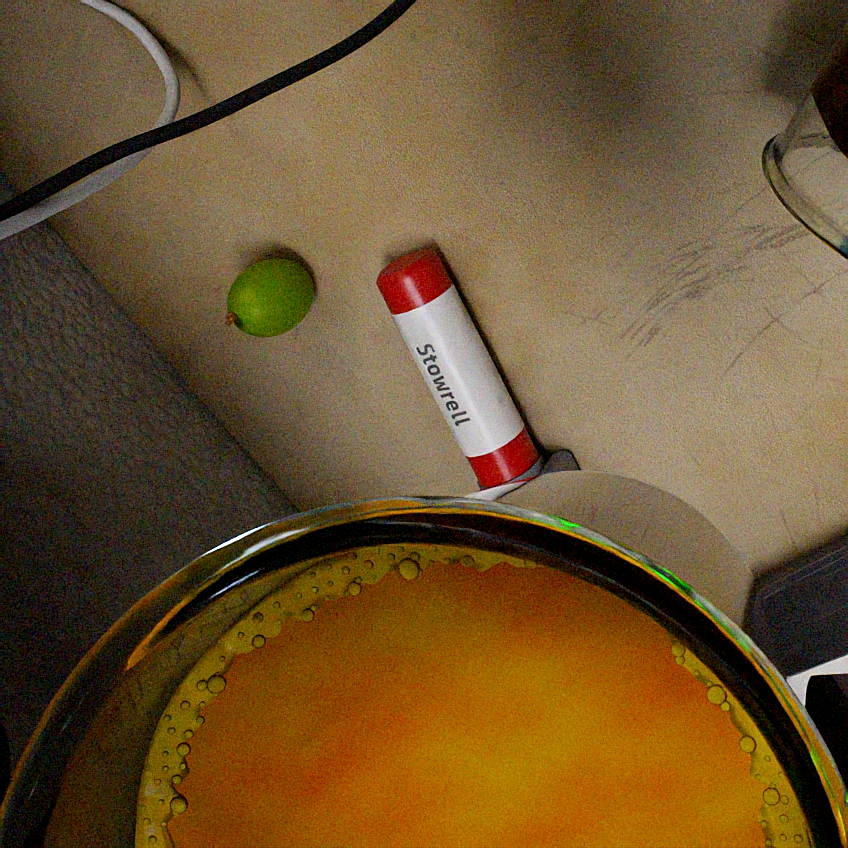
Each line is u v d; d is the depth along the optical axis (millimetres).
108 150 387
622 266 452
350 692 154
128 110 481
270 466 522
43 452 464
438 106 449
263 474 526
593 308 461
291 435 514
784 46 411
